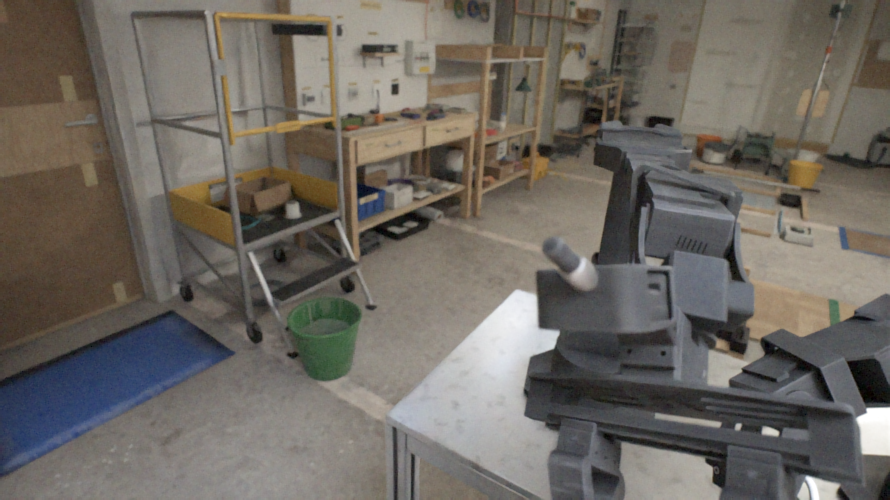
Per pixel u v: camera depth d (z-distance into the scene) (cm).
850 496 60.2
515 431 70.7
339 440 176.4
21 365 208.2
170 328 237.5
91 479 156.9
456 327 247.3
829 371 32.3
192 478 159.0
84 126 219.9
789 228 372.3
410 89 362.0
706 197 30.3
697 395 22.0
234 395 196.2
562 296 19.1
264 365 214.5
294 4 264.7
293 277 291.5
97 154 227.1
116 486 154.9
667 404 24.5
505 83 470.8
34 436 171.9
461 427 71.1
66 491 152.4
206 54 246.5
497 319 98.6
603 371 71.3
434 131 323.0
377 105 336.5
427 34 361.7
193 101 247.3
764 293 285.4
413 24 346.5
